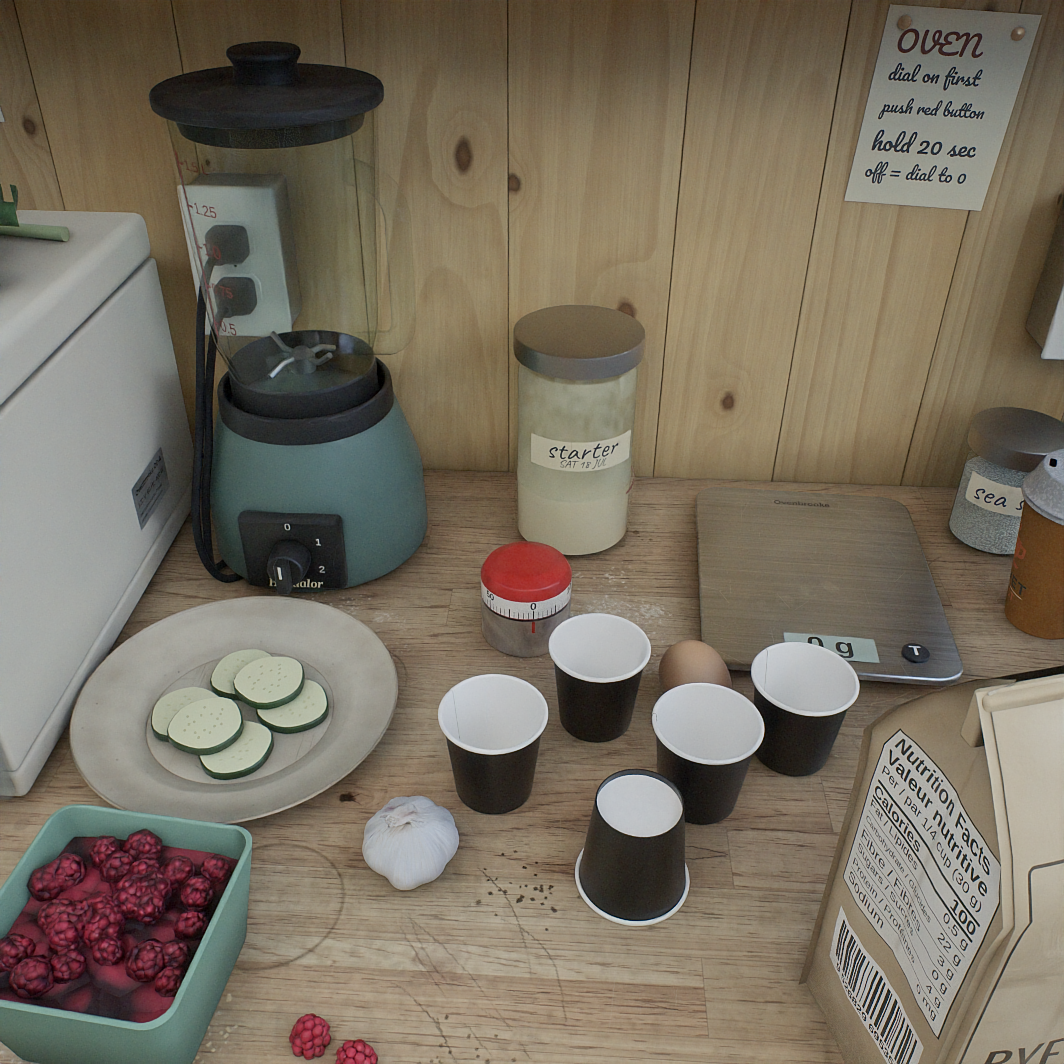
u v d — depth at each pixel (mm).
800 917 546
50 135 771
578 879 561
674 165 757
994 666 707
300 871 569
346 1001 507
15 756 583
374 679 668
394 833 542
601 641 664
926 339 822
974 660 712
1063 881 346
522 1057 485
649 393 863
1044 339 774
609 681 606
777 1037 493
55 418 614
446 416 887
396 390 875
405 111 747
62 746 644
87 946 467
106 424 682
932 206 762
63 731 654
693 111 735
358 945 532
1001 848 339
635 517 854
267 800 586
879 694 684
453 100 740
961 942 374
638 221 782
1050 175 745
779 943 534
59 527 624
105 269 672
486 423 888
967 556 811
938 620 719
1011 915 343
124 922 476
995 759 340
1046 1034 396
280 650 706
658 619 747
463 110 744
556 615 698
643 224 783
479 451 904
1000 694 341
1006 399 847
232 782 612
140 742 635
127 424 714
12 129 770
